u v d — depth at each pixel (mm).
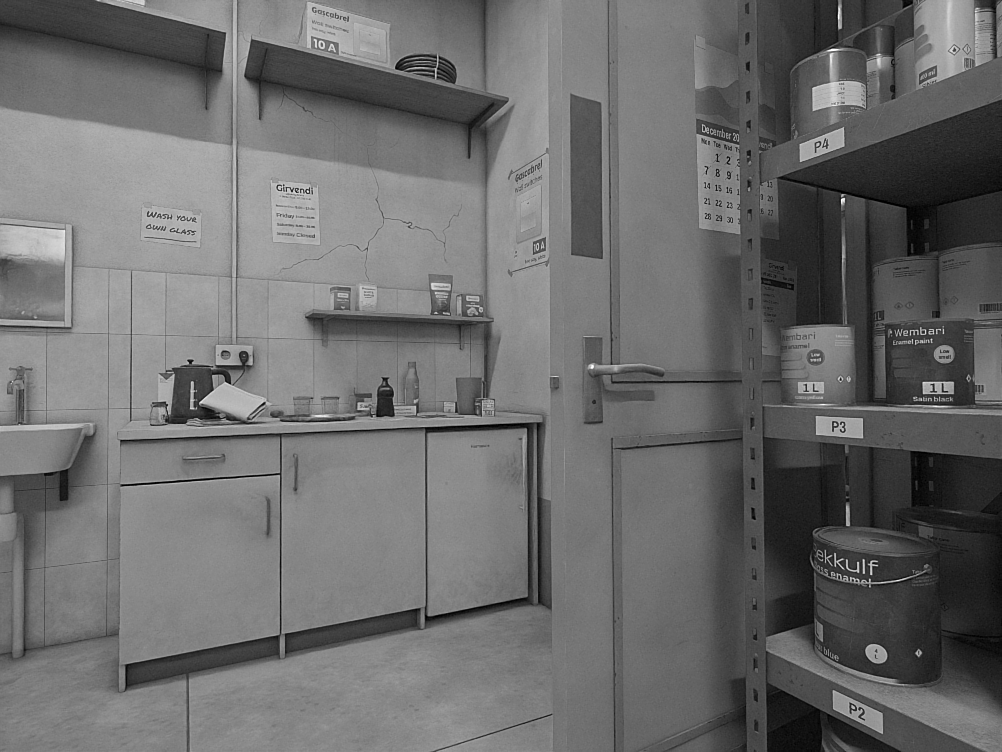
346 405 2801
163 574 1962
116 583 2365
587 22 1049
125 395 2391
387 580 2313
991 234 1182
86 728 1720
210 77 2566
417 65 2722
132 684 1967
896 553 861
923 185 1107
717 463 1202
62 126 2319
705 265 1195
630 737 1070
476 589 2517
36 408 2257
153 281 2444
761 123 1294
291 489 2154
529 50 2778
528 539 2692
